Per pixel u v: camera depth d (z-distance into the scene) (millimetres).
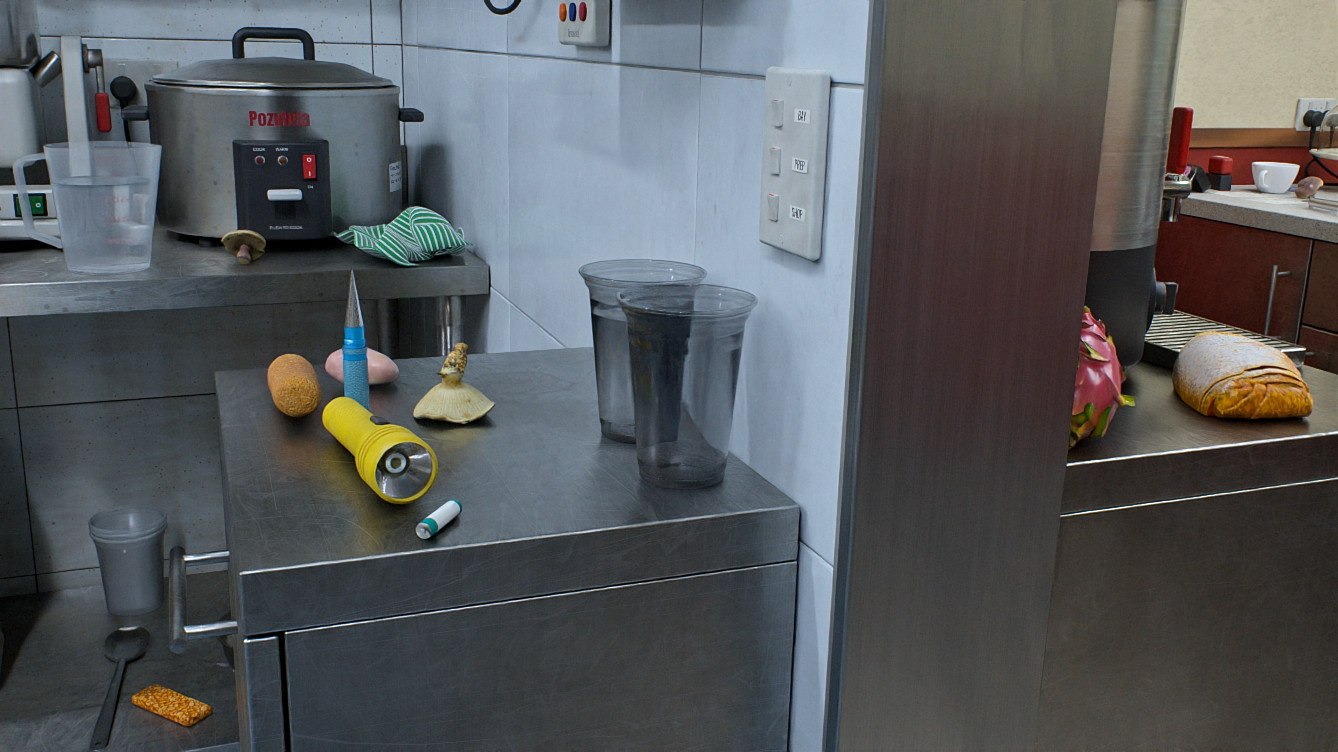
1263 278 2479
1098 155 758
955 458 775
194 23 2028
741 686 838
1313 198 2469
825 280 777
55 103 1984
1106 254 1069
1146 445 963
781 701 853
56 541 2148
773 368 856
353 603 723
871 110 703
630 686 806
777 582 828
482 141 1635
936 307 743
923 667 807
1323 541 1036
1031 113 733
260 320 2182
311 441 918
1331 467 1018
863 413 742
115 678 1833
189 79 1641
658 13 1012
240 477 840
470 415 970
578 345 1288
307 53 1781
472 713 769
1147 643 990
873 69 698
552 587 768
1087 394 939
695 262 975
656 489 840
